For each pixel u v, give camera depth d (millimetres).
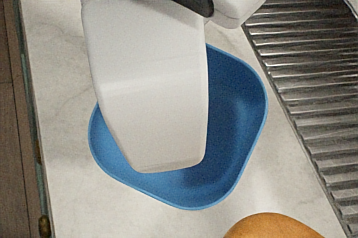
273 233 437
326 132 571
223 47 635
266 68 627
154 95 283
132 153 310
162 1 298
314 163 544
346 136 574
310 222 499
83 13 300
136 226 476
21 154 1659
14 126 1722
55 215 474
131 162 318
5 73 1858
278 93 599
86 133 534
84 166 509
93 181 500
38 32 615
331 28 681
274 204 507
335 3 722
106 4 300
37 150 717
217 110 431
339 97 610
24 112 1762
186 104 286
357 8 711
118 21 295
